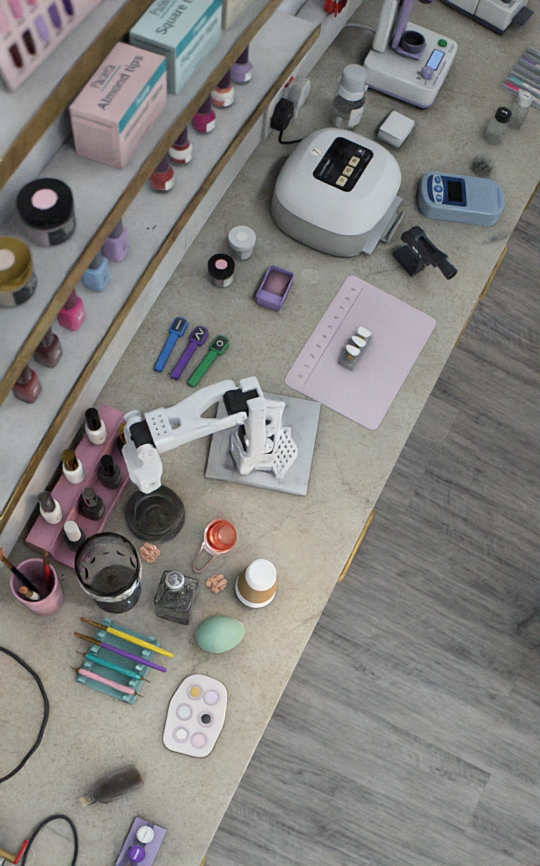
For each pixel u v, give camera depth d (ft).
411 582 7.426
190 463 4.271
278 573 4.322
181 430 3.467
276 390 4.323
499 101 4.491
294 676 7.303
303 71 4.058
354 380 4.368
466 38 4.472
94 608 4.214
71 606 4.201
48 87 1.895
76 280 2.685
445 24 4.456
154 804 4.247
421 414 7.445
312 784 7.319
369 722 7.378
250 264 4.308
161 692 4.252
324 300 4.355
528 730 7.546
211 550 4.202
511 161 4.493
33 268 2.517
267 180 4.320
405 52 4.180
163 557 4.254
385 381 4.388
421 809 7.429
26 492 3.790
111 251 3.194
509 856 7.521
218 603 4.286
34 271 2.628
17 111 1.886
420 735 7.430
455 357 7.487
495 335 7.535
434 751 7.444
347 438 4.367
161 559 4.253
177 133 2.719
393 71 4.217
